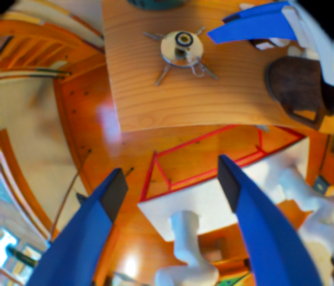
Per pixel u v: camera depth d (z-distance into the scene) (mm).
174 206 673
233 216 678
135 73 249
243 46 178
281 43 89
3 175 553
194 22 169
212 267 403
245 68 207
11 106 531
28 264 417
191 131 1193
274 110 239
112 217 68
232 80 230
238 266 1190
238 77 223
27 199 717
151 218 737
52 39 281
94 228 54
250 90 231
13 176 589
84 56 735
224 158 71
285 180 484
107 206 65
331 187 780
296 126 239
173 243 2110
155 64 236
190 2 134
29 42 194
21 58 291
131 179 1525
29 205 709
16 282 355
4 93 424
